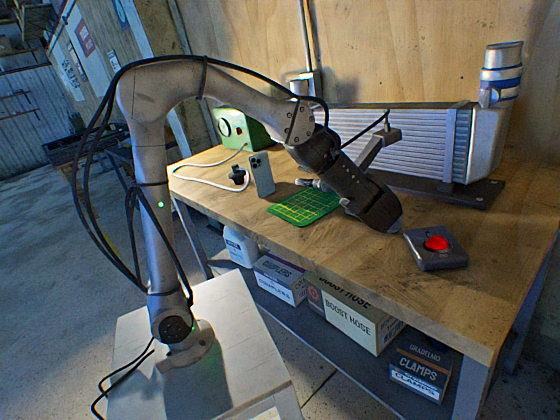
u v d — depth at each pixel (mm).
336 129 935
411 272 556
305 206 859
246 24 1501
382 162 863
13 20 6024
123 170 5154
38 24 5077
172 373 520
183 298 508
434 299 492
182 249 2454
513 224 609
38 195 4946
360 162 590
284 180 1065
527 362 1148
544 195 671
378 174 914
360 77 1165
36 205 4459
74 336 1818
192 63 385
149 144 408
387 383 976
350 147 926
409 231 636
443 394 889
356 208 572
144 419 457
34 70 6746
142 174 409
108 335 1768
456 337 437
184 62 379
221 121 1489
